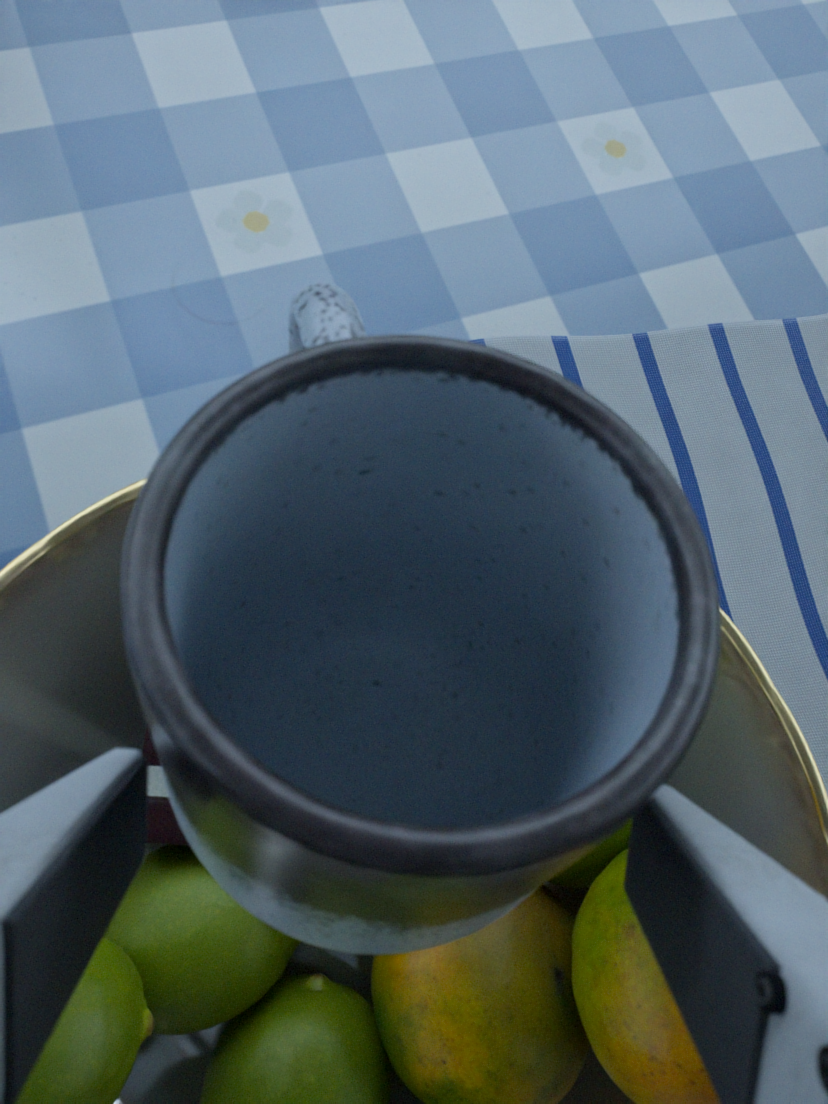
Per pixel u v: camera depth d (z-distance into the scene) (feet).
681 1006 0.303
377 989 0.809
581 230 1.569
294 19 1.639
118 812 0.324
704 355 1.507
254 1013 0.824
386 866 0.257
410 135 1.583
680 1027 0.653
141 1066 0.883
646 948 0.684
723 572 1.364
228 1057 0.797
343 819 0.258
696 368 1.496
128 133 1.482
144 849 0.368
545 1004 0.771
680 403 1.465
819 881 0.822
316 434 0.407
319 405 0.385
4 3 1.539
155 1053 0.897
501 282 1.498
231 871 0.372
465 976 0.757
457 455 0.442
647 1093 0.685
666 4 1.826
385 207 1.515
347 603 0.606
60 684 0.900
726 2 1.860
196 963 0.770
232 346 1.368
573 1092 0.908
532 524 0.459
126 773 0.344
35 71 1.497
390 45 1.655
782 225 1.654
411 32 1.676
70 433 1.273
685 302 1.549
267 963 0.804
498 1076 0.732
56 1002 0.272
